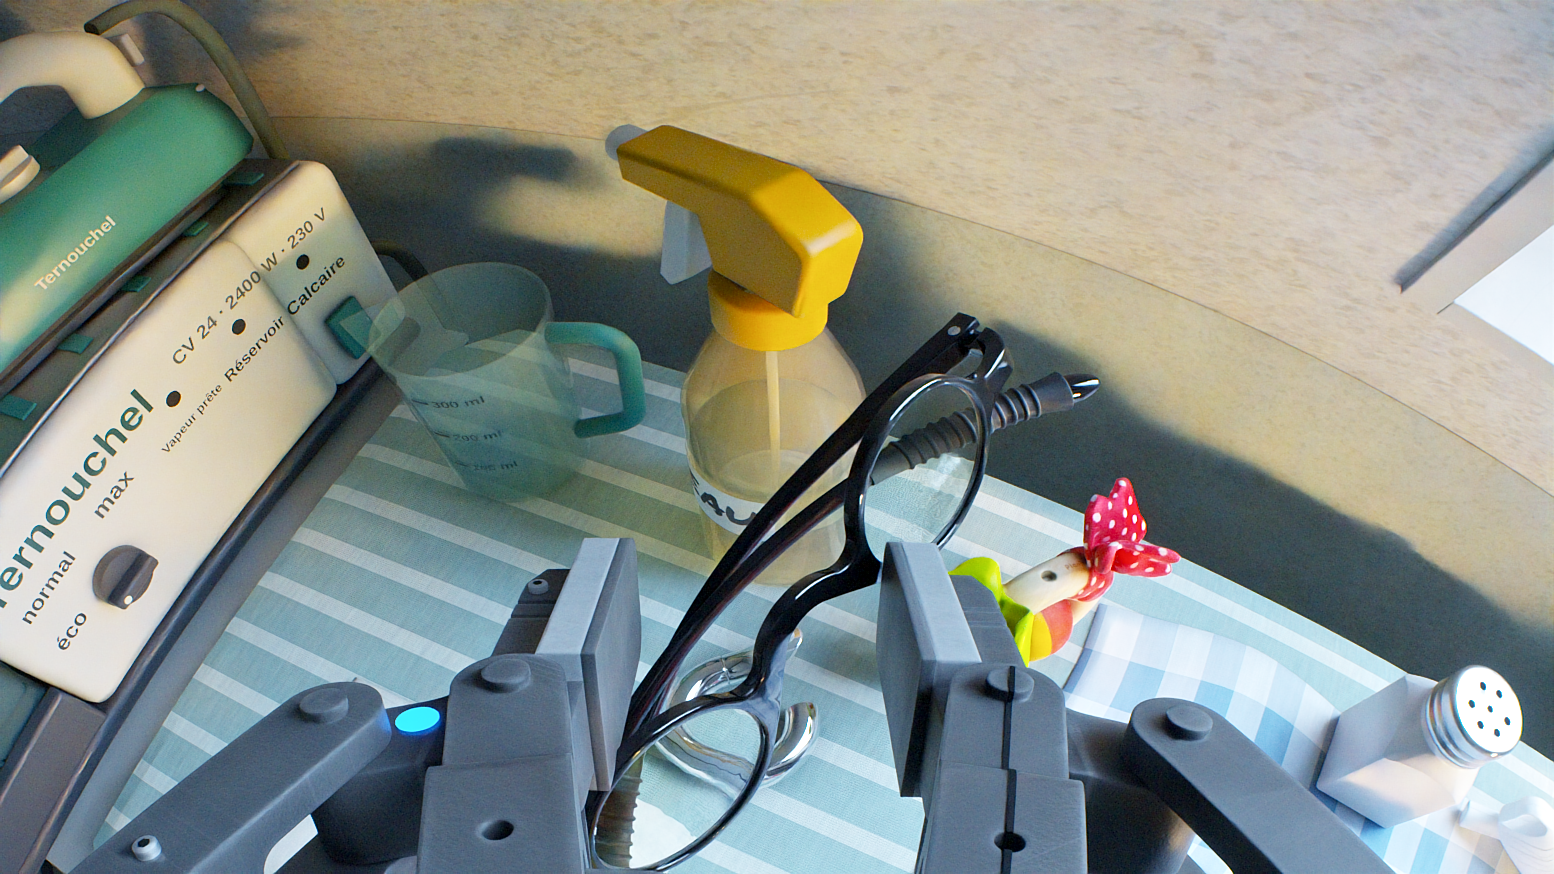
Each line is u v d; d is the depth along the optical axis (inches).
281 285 14.91
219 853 3.04
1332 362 13.72
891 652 4.87
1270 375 15.09
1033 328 17.72
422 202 22.25
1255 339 14.46
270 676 16.42
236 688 16.44
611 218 20.26
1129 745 3.46
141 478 14.57
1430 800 11.48
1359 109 6.51
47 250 11.35
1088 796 3.54
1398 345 11.55
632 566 5.16
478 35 13.08
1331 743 13.64
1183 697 14.34
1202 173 9.99
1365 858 2.72
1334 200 8.74
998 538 15.60
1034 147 11.58
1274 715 14.04
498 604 16.27
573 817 2.83
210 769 3.41
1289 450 16.71
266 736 3.58
